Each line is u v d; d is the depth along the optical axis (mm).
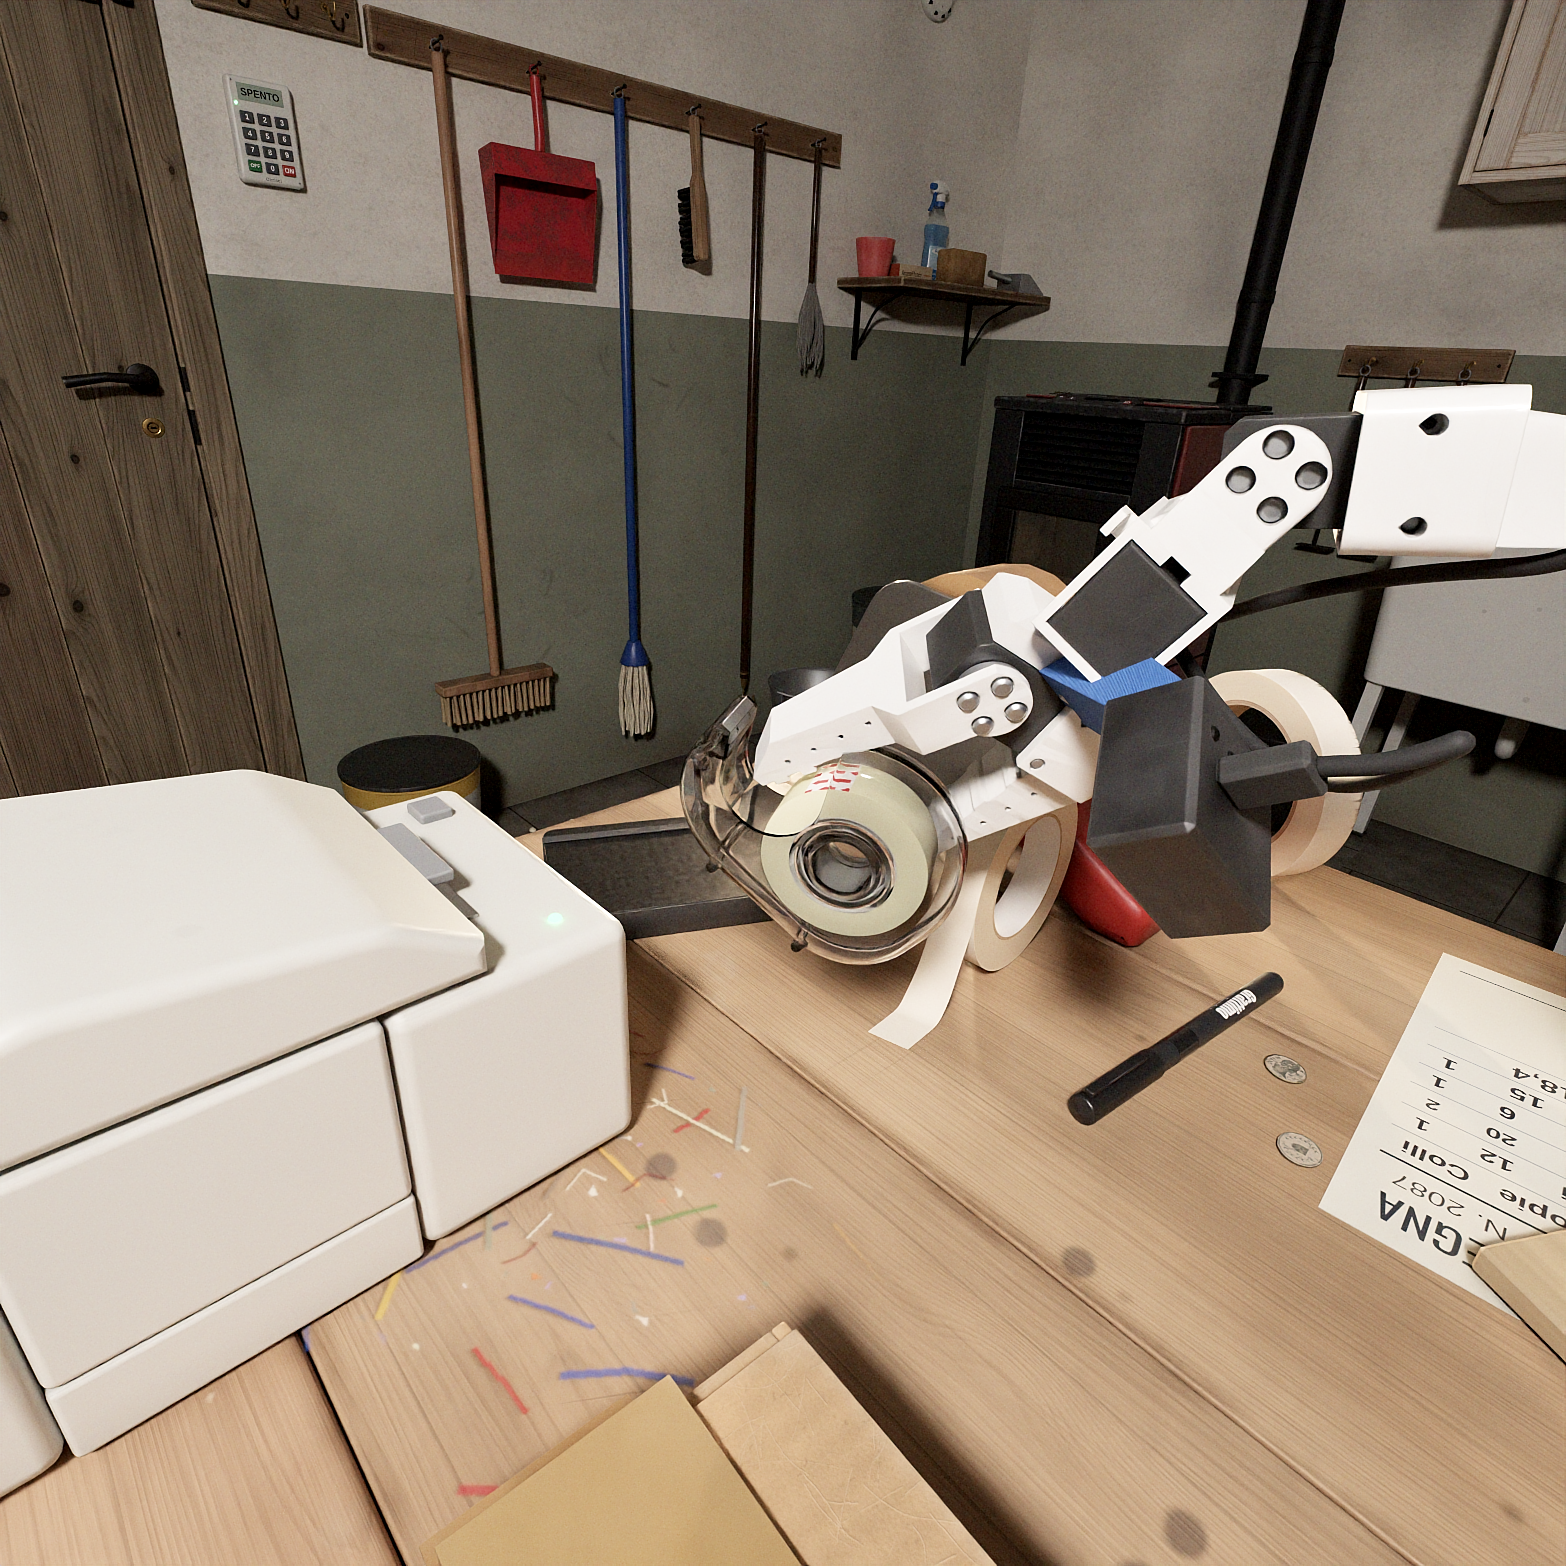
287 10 1524
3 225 1400
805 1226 289
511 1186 284
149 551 1668
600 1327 256
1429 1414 245
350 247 1716
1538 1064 375
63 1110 187
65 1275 199
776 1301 266
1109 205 2653
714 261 2243
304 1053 222
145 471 1623
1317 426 207
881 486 2921
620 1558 157
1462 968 434
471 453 1951
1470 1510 225
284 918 223
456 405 1945
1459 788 2391
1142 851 187
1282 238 2293
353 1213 246
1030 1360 253
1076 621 228
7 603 1557
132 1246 207
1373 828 2506
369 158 1688
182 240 1537
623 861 458
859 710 266
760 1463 174
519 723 2316
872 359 2707
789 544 2736
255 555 1772
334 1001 221
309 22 1549
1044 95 2707
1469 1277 283
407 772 1916
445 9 1689
